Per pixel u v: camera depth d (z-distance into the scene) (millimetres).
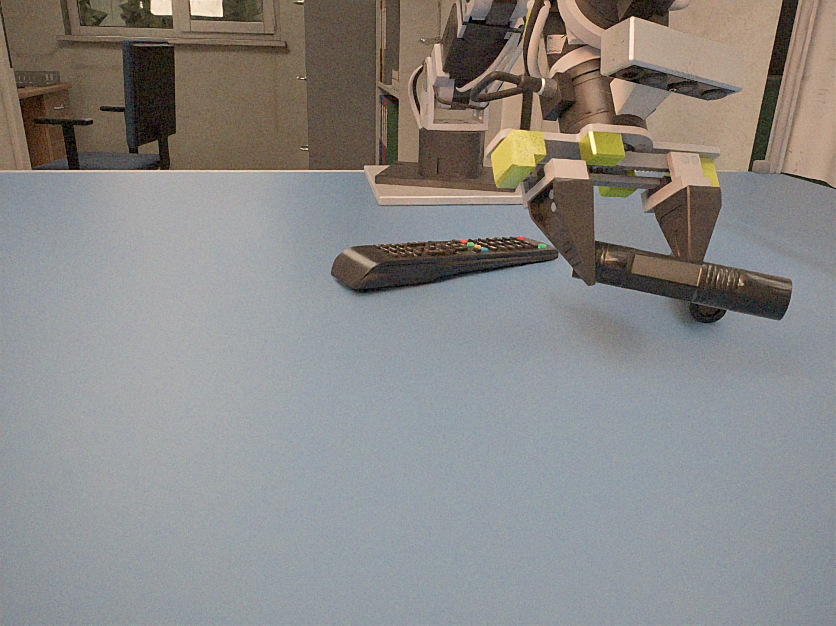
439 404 368
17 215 720
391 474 307
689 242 421
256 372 397
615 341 453
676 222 431
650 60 368
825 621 234
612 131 411
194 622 227
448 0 1857
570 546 266
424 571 251
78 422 341
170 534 266
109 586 241
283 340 440
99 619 227
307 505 285
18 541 261
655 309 510
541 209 418
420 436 337
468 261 562
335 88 2987
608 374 407
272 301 505
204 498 288
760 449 335
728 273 390
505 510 286
